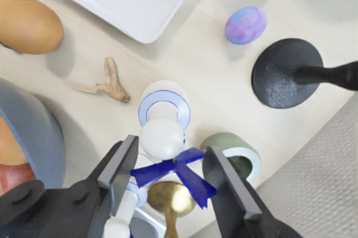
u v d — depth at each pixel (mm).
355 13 90
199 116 139
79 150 181
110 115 158
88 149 177
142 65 138
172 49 129
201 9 116
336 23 95
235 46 118
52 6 141
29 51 110
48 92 169
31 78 170
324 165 171
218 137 126
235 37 97
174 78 135
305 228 150
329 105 111
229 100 130
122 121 157
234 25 92
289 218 173
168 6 117
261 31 85
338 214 131
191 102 137
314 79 82
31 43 102
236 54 119
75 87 149
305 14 99
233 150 106
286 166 222
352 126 163
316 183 169
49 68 160
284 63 99
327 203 146
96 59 145
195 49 125
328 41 100
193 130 143
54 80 163
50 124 124
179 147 56
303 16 100
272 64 104
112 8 126
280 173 225
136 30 126
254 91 120
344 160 153
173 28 124
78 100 162
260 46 113
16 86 115
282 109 121
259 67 111
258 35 88
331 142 178
